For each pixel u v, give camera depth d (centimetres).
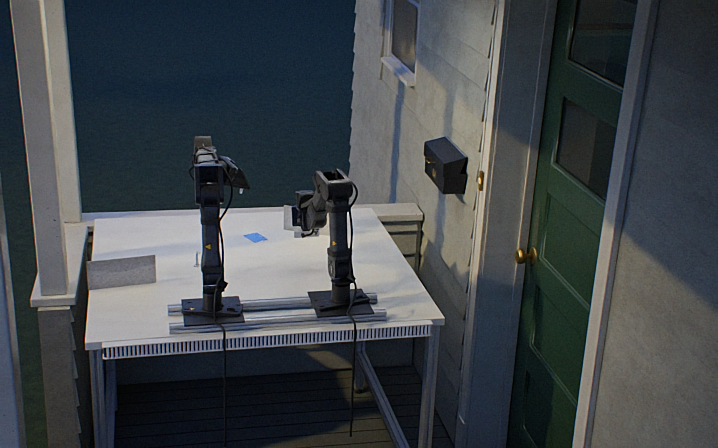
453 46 384.2
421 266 443.7
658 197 229.5
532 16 327.4
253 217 396.6
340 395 438.3
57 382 352.9
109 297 323.5
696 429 218.6
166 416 418.8
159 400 430.4
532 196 351.7
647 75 235.5
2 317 221.2
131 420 415.5
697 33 212.7
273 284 336.7
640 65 234.4
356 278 343.6
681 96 218.9
